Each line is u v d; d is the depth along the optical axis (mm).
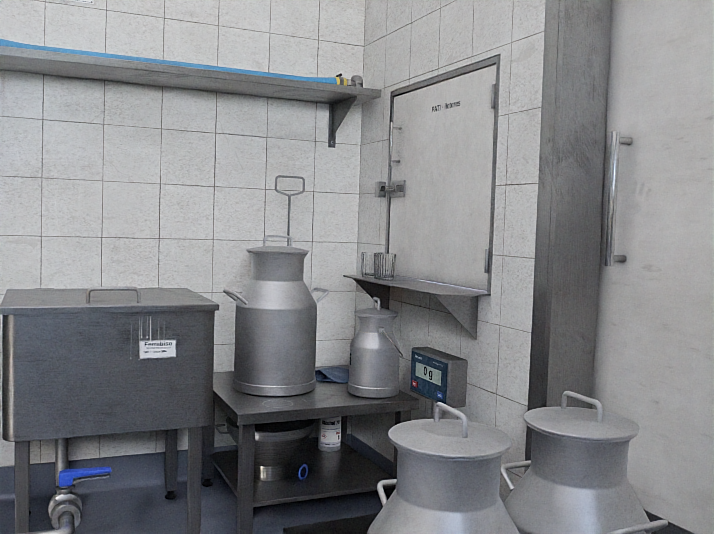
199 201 2648
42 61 2192
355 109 2885
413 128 2508
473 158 2163
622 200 1821
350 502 2533
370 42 2828
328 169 2852
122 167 2527
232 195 2698
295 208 2805
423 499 1171
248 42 2686
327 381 2586
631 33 1794
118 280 2545
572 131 1814
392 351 2364
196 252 2655
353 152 2893
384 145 2707
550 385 1835
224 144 2673
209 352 2096
